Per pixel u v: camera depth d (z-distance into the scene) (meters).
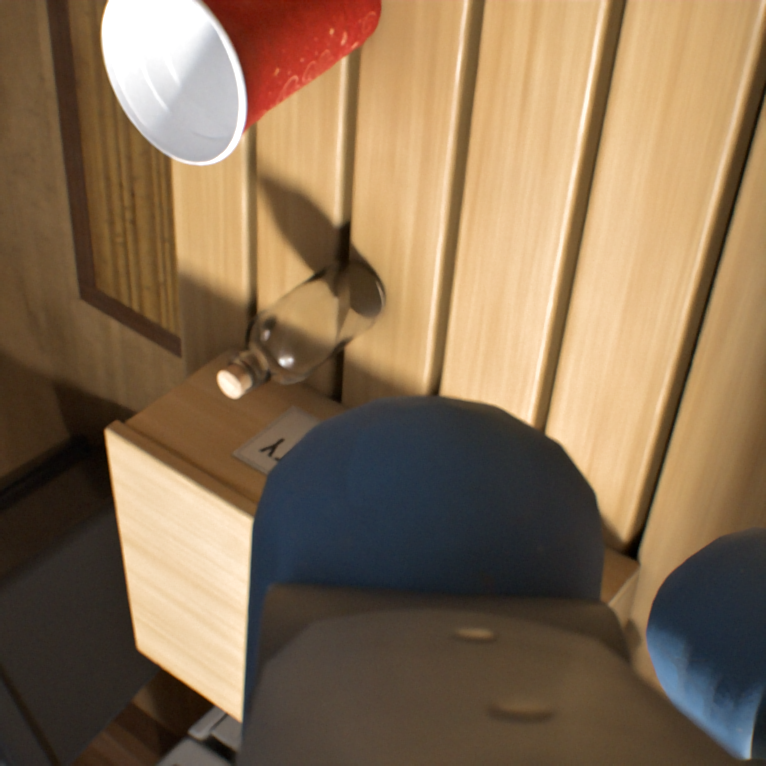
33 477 1.833
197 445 0.720
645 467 0.630
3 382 1.973
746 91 0.496
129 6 0.535
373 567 0.080
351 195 0.673
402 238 0.652
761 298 0.538
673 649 0.139
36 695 1.488
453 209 0.628
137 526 0.758
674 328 0.574
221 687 0.799
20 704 1.471
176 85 0.567
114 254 1.609
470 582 0.080
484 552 0.080
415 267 0.656
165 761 1.759
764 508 0.595
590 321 0.603
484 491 0.081
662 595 0.144
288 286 0.727
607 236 0.571
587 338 0.609
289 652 0.064
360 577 0.080
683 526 0.633
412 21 0.577
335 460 0.084
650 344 0.588
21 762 1.452
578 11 0.522
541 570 0.082
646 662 0.702
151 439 0.723
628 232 0.563
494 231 0.611
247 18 0.512
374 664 0.054
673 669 0.139
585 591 0.085
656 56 0.510
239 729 1.800
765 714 0.124
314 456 0.086
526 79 0.555
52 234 1.672
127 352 1.705
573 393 0.633
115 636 1.577
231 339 0.787
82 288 1.693
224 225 0.734
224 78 0.579
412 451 0.082
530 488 0.083
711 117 0.509
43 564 1.506
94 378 1.794
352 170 0.663
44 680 1.498
